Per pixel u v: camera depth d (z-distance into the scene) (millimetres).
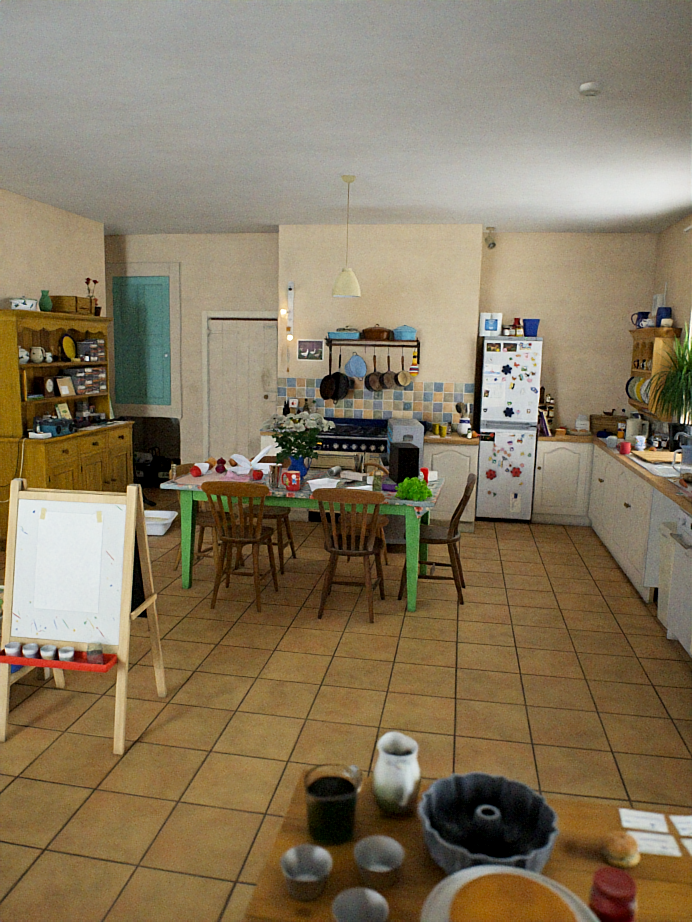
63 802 2566
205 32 2672
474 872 1134
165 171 4888
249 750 2947
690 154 4121
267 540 4766
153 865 2265
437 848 1244
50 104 3512
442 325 6877
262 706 3316
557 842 1349
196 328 7821
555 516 6950
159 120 3759
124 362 8025
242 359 7788
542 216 6204
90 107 3556
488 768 2854
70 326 6103
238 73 3083
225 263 7644
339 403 7174
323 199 5736
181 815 2519
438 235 6744
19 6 2461
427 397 7010
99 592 2925
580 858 1305
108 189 5487
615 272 6973
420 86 3193
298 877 1242
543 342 7205
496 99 3331
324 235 6931
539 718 3256
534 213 6080
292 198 5722
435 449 6470
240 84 3216
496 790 1407
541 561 5727
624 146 4017
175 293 7772
